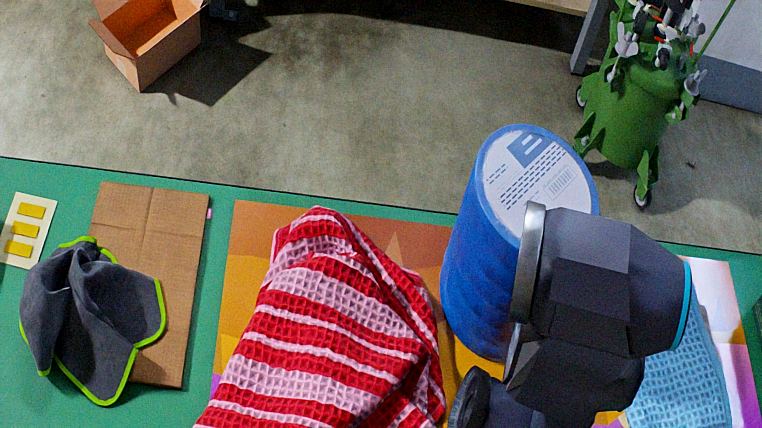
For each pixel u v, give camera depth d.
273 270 0.665
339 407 0.576
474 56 2.124
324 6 2.131
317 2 2.136
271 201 0.726
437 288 0.701
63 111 1.782
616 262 0.388
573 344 0.430
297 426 0.566
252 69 1.955
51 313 0.576
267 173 1.784
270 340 0.610
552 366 0.453
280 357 0.605
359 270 0.641
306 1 2.131
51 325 0.577
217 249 0.688
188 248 0.677
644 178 1.855
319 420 0.568
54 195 0.686
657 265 0.391
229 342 0.637
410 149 1.898
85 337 0.593
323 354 0.599
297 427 0.566
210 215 0.705
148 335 0.622
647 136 1.790
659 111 1.726
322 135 1.874
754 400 0.689
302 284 0.628
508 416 0.548
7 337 0.600
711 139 2.133
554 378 0.461
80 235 0.669
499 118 2.009
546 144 0.616
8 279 0.630
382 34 2.107
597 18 2.003
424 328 0.659
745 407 0.683
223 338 0.638
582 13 2.046
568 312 0.398
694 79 1.618
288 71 1.972
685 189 1.998
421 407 0.621
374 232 0.723
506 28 2.216
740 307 0.754
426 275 0.707
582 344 0.411
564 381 0.460
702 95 2.203
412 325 0.663
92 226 0.671
